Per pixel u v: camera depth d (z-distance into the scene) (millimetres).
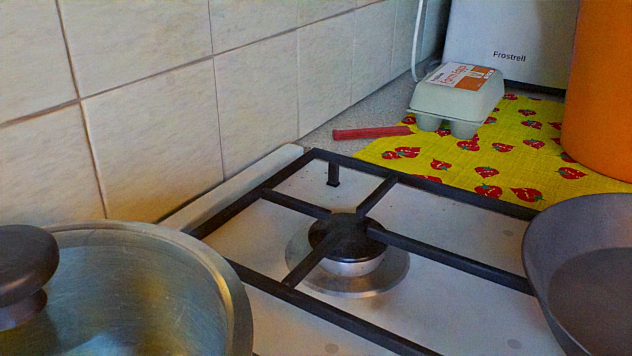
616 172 579
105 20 378
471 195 492
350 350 371
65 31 355
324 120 724
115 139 415
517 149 661
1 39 318
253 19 526
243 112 555
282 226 511
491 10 847
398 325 393
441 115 672
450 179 587
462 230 509
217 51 492
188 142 492
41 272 171
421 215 533
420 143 674
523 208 470
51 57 349
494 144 674
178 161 487
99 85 388
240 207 475
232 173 568
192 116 487
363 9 735
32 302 182
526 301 419
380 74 854
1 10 313
